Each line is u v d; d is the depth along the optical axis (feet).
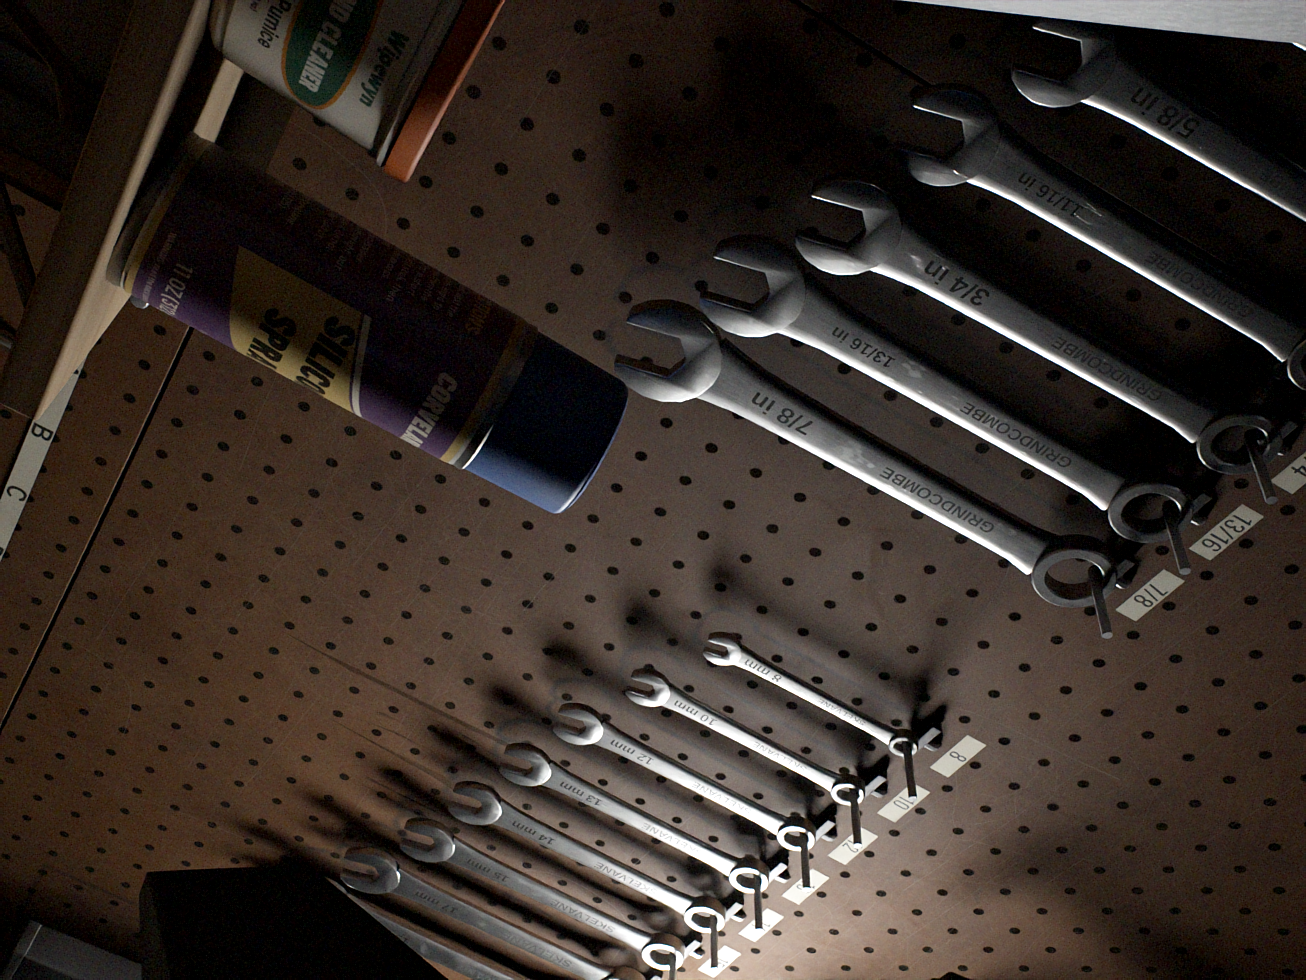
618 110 2.254
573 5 2.170
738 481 2.634
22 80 2.473
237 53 1.866
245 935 0.300
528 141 2.309
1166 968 3.217
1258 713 2.754
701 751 3.067
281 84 1.881
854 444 2.468
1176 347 2.338
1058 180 2.146
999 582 2.673
